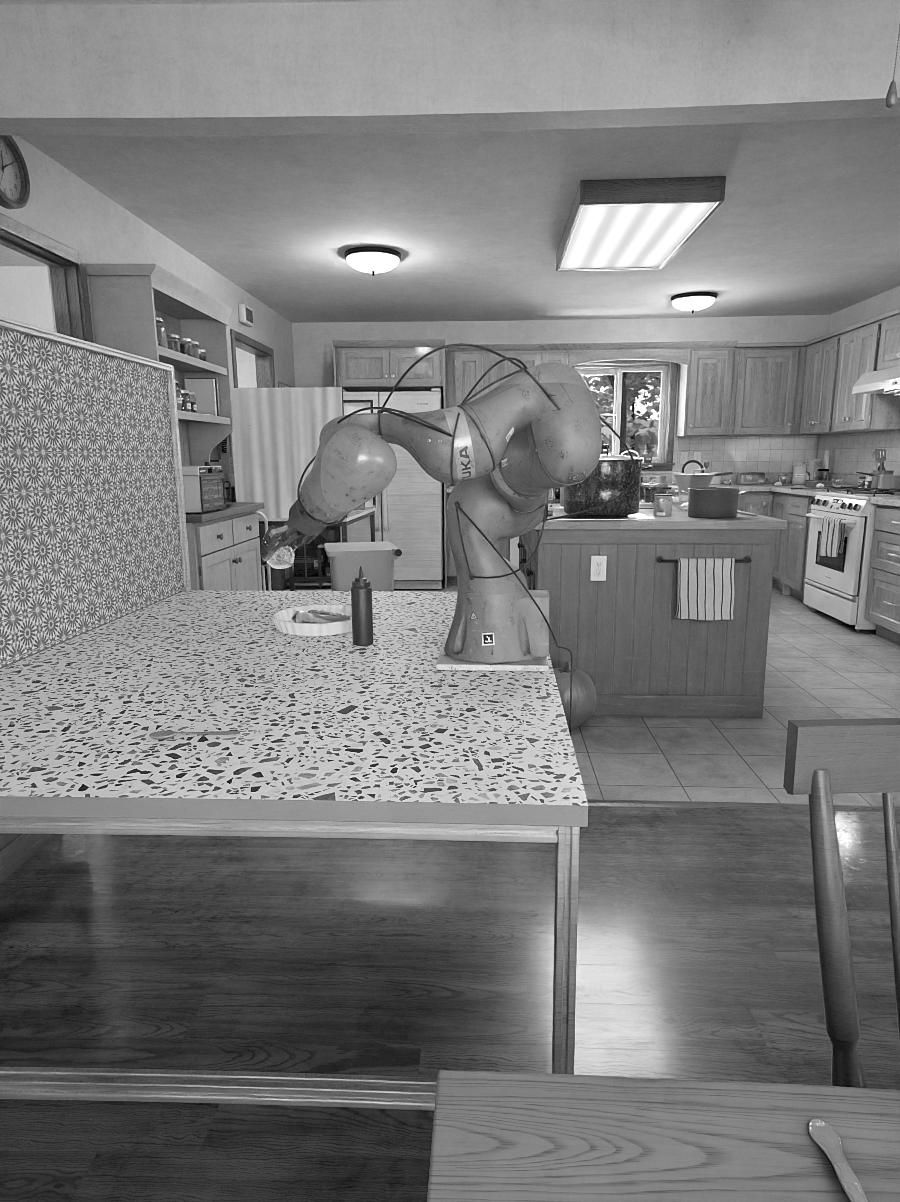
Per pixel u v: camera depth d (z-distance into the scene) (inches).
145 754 49.77
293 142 120.81
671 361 266.25
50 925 77.57
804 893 82.44
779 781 110.31
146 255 162.64
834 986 32.81
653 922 77.23
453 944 73.80
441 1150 19.17
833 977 32.82
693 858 89.35
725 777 111.62
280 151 124.33
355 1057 60.29
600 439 53.62
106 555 88.46
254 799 43.19
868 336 220.41
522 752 49.69
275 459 194.97
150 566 99.51
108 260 146.65
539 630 70.68
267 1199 49.26
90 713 57.80
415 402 253.10
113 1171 51.34
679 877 85.36
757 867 87.49
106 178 137.05
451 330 278.66
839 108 86.08
